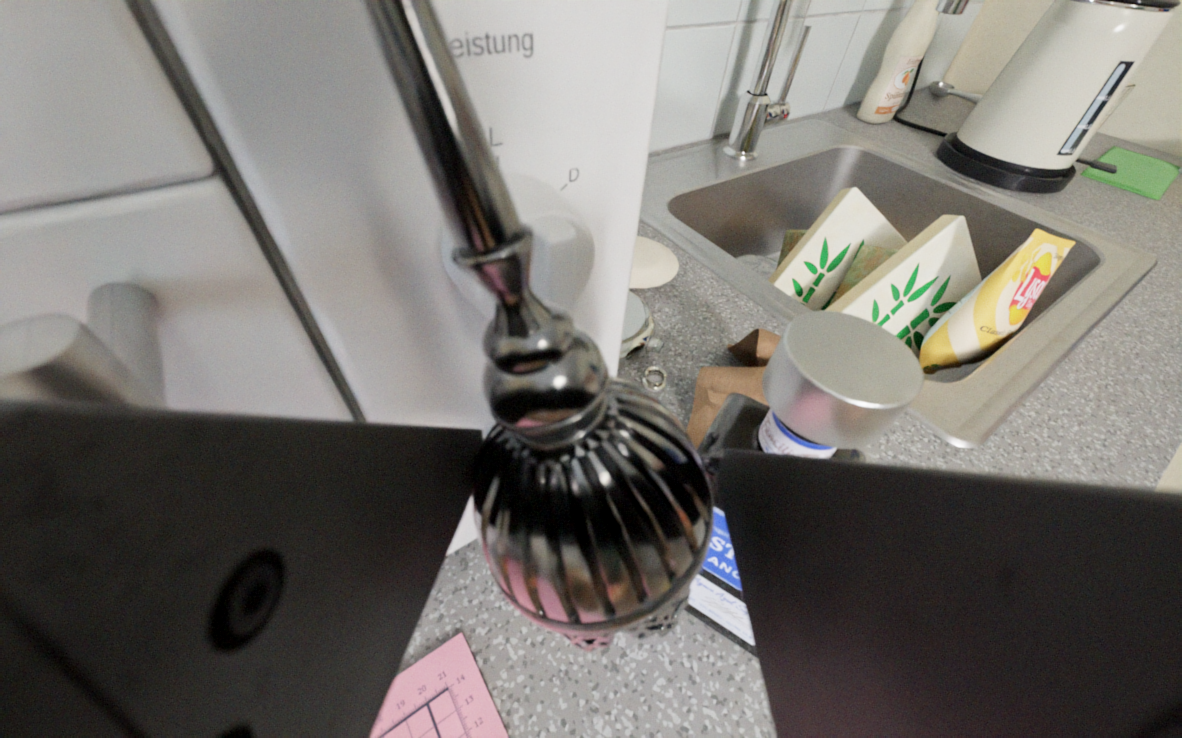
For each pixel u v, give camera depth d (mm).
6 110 69
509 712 214
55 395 58
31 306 85
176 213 88
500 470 93
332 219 106
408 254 122
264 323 111
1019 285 403
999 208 628
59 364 57
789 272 507
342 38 87
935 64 986
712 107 687
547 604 92
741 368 310
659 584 92
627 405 97
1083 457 339
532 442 88
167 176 85
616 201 154
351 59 89
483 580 252
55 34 67
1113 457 341
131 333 81
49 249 81
